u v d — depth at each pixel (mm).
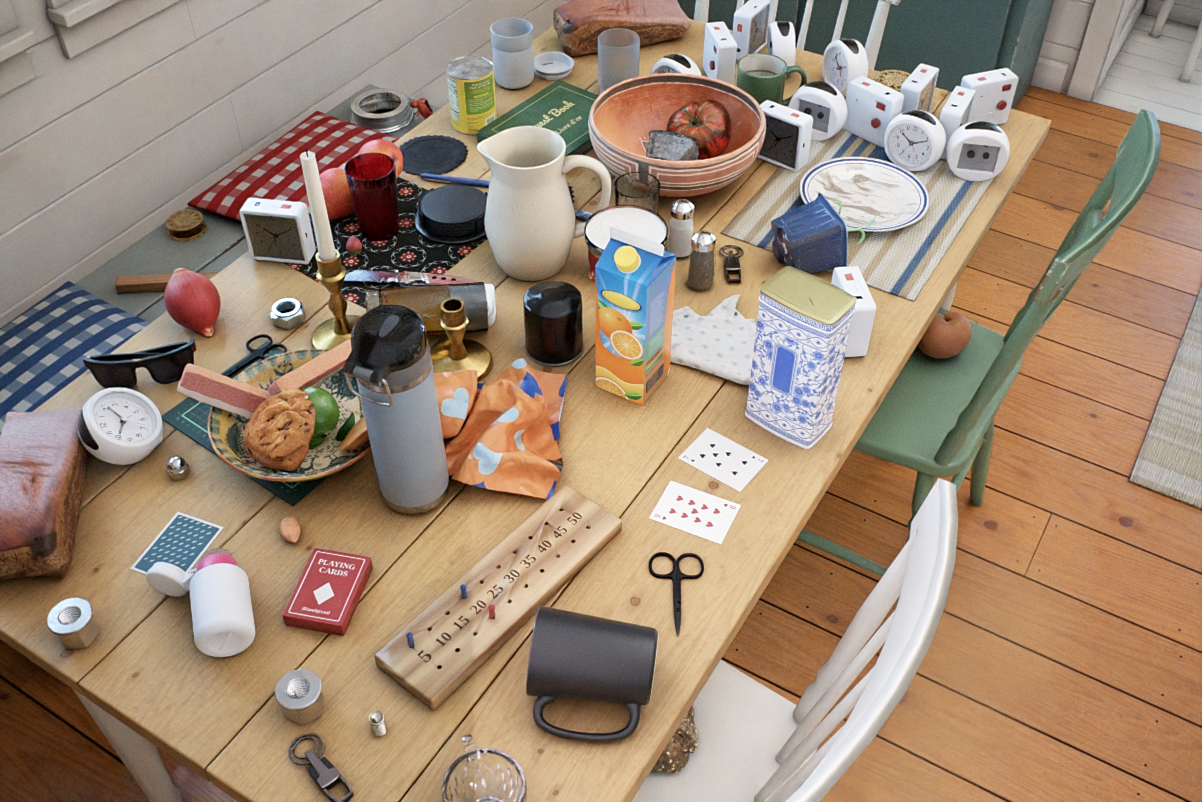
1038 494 2354
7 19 1886
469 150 1878
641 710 1155
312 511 1338
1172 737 1964
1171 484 2365
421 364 1189
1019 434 2475
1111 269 2879
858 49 1942
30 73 1965
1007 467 2407
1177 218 3033
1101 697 2020
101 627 1225
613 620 1150
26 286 2137
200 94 2329
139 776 1754
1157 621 2133
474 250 1689
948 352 1941
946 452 1779
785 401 1379
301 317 1566
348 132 2410
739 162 1692
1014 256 2916
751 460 1394
